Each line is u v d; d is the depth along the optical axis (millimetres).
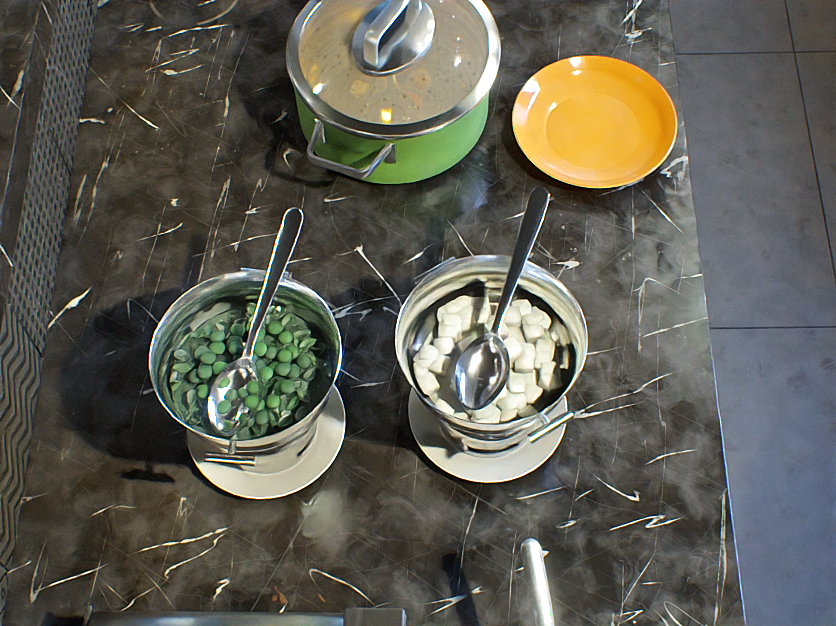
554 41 1500
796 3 2537
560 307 1165
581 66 1452
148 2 1541
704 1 2545
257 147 1436
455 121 1336
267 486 1229
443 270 1164
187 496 1239
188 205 1400
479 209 1390
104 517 1231
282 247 1166
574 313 1146
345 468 1250
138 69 1493
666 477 1238
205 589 1195
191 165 1426
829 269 2246
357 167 1376
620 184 1367
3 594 1185
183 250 1373
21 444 1240
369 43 1288
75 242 1381
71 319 1335
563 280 1345
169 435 1270
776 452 2084
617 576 1192
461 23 1352
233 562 1207
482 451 1245
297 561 1206
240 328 1172
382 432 1267
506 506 1227
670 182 1401
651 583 1189
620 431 1262
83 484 1247
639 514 1221
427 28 1329
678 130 1435
